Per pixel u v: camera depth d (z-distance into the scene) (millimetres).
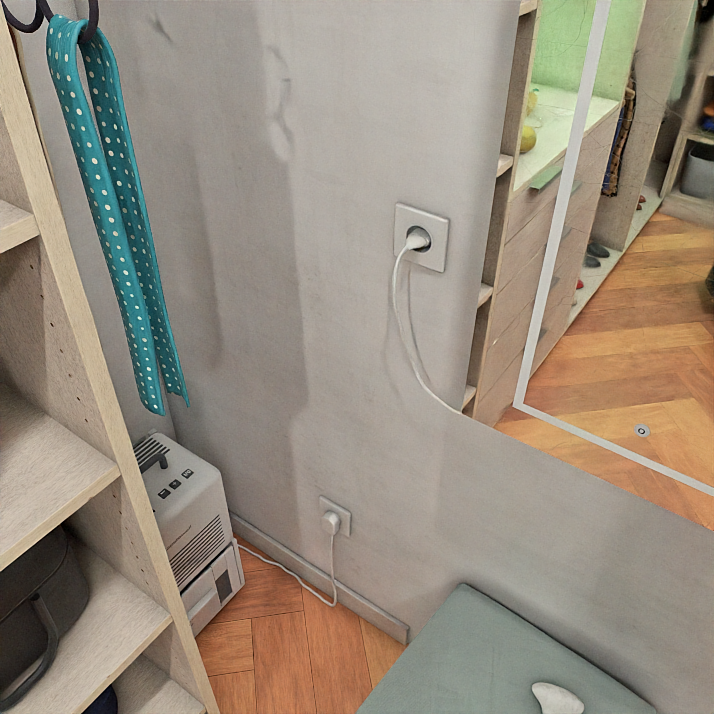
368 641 1595
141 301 649
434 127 807
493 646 1151
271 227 1082
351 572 1567
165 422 1688
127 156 587
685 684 1076
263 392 1367
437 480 1179
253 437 1495
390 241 947
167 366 750
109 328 1414
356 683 1516
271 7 851
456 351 985
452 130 795
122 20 1028
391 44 780
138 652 884
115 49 1074
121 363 1483
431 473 1179
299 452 1411
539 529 1087
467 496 1153
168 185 1185
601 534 1008
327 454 1349
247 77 940
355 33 801
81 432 727
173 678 1148
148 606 925
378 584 1519
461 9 708
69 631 893
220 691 1498
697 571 932
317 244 1039
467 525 1198
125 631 895
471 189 823
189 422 1651
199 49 965
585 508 999
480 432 1047
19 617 784
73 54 501
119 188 618
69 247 556
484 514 1152
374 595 1561
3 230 502
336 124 892
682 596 975
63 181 1188
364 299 1043
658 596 1006
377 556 1452
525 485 1051
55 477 696
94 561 979
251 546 1801
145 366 710
